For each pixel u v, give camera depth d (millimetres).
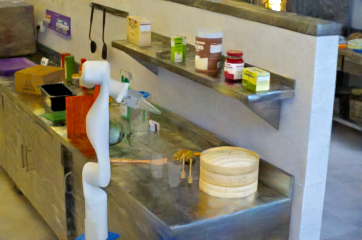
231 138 3039
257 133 2849
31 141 4022
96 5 4238
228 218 2520
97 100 2500
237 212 2536
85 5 4435
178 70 2904
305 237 2696
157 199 2636
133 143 3291
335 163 5523
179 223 2429
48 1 5138
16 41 5262
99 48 4309
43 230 4209
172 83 3475
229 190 2649
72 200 3544
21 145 4098
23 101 4006
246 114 2904
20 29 5251
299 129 2587
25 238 4090
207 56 2798
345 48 6019
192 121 3341
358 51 5874
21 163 4327
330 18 6568
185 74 2853
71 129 3406
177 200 2631
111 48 4132
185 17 3260
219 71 2838
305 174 2589
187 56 3138
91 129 2505
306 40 2473
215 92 3108
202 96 3220
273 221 2654
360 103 5981
